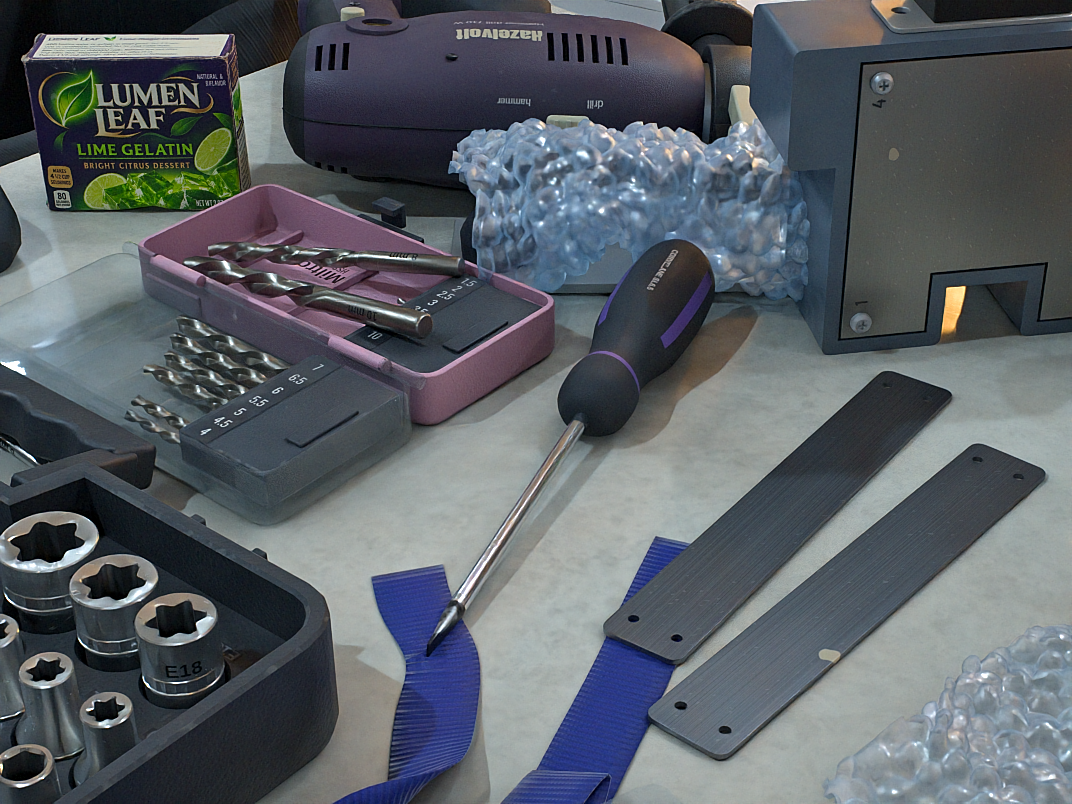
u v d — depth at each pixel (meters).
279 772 0.535
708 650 0.589
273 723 0.525
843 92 0.676
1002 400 0.705
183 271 0.748
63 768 0.516
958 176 0.701
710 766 0.547
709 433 0.690
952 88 0.681
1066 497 0.654
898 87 0.678
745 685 0.572
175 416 0.684
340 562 0.630
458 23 0.825
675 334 0.710
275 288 0.743
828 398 0.708
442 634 0.591
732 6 0.876
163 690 0.534
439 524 0.646
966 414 0.698
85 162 0.832
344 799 0.506
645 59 0.812
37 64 0.808
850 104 0.679
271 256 0.783
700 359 0.733
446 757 0.541
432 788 0.541
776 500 0.650
